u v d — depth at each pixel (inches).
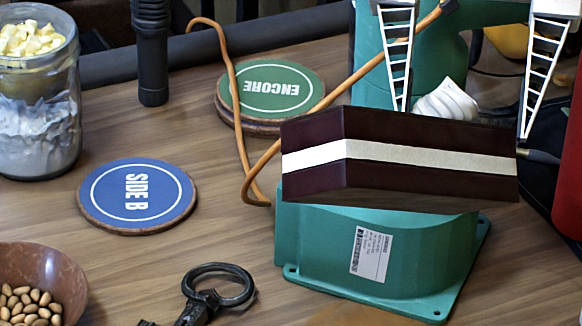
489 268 44.86
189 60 52.72
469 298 43.77
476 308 43.44
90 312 42.72
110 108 50.64
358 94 40.95
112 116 50.28
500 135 30.96
